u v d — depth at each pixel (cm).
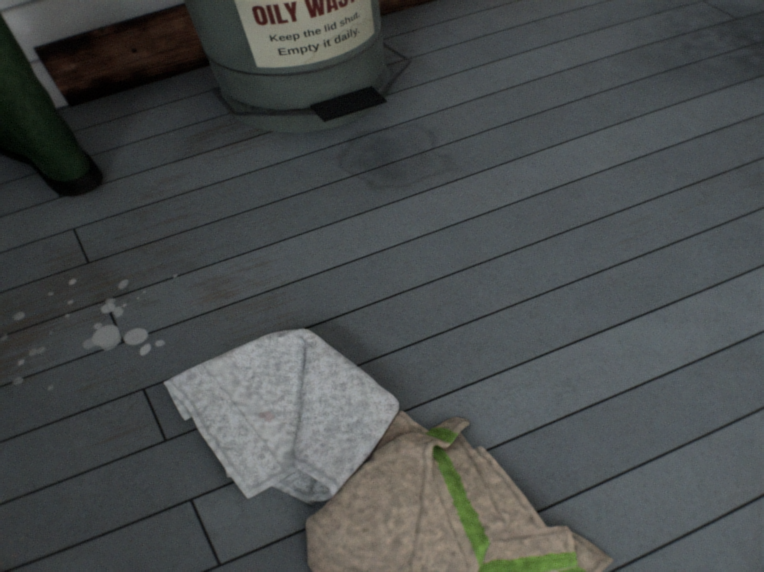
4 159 115.8
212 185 107.3
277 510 73.5
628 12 129.4
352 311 89.5
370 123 114.0
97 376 86.3
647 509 70.4
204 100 121.7
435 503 68.9
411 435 73.0
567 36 125.5
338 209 101.8
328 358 79.5
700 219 94.8
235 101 114.3
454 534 67.0
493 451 75.7
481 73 120.2
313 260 95.8
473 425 77.9
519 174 103.4
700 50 119.9
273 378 80.4
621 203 97.9
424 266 93.5
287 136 113.5
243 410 78.5
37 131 96.0
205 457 78.1
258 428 76.9
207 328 89.7
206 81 125.3
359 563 66.5
